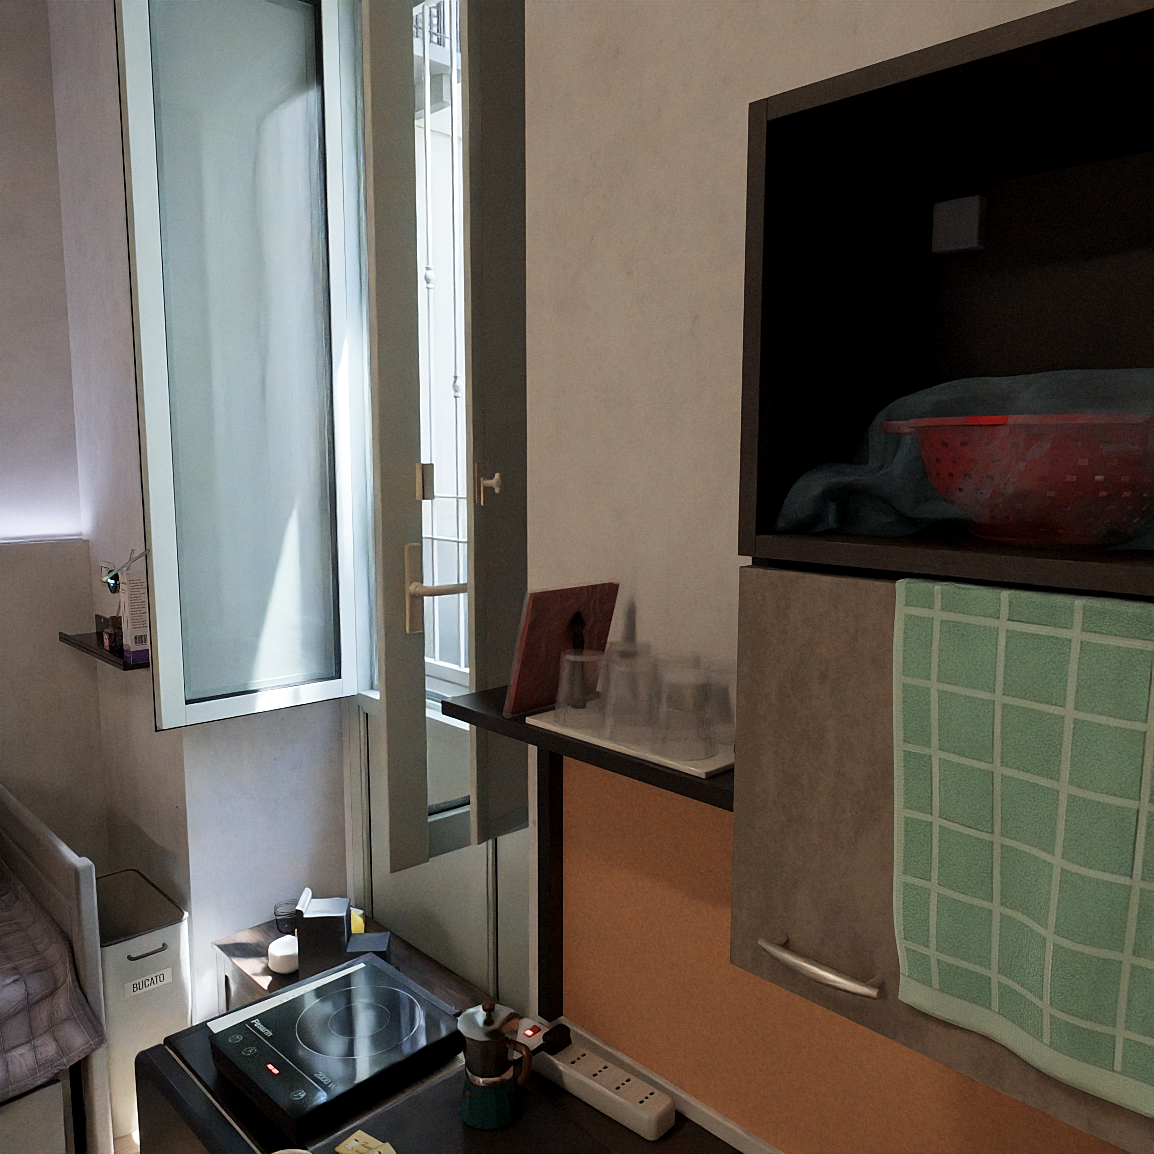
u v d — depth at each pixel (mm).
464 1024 1310
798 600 766
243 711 2511
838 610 741
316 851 2873
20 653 2926
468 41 1428
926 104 711
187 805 2635
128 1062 2507
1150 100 703
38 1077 2203
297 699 2607
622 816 1386
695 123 1199
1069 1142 965
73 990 2251
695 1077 1328
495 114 1492
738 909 839
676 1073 1354
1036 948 641
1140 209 831
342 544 2648
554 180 1388
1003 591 646
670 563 1293
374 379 1564
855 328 866
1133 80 664
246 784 2726
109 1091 2327
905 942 715
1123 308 847
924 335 956
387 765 1587
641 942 1381
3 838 2742
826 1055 1167
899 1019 734
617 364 1331
